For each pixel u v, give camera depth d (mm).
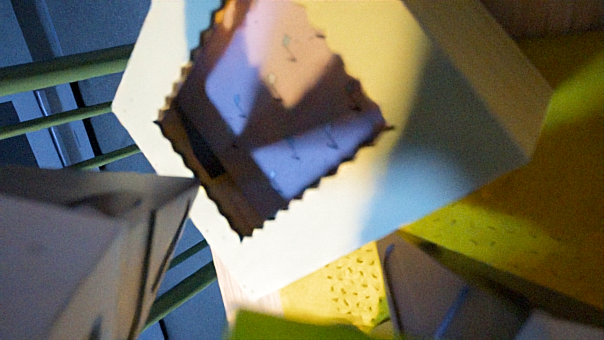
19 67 424
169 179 97
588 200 103
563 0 91
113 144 1769
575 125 97
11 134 435
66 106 1675
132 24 1351
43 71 437
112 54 489
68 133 1699
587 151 98
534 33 97
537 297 71
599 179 99
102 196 65
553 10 93
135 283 64
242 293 225
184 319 2098
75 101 1704
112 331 53
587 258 109
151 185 83
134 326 71
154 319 578
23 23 1564
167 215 73
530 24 97
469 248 128
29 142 1570
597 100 93
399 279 97
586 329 54
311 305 187
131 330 70
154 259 71
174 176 104
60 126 1668
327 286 176
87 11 1471
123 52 498
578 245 109
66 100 1672
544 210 110
